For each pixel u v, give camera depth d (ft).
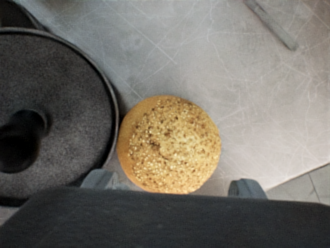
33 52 0.610
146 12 0.718
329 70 0.723
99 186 0.333
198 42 0.720
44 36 0.592
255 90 0.724
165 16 0.718
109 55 0.720
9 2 0.701
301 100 0.725
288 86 0.724
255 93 0.724
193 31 0.720
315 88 0.724
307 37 0.721
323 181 3.523
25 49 0.604
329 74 0.723
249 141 0.726
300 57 0.722
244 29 0.720
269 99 0.724
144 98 0.723
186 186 0.637
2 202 0.627
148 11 0.718
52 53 0.623
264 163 0.728
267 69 0.722
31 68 0.615
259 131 0.726
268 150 0.727
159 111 0.624
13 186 0.652
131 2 0.717
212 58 0.721
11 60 0.599
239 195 0.342
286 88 0.724
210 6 0.718
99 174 0.362
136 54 0.720
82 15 0.717
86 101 0.668
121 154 0.650
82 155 0.691
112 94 0.644
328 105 0.725
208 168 0.639
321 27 0.721
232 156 0.727
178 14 0.718
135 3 0.717
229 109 0.724
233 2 0.718
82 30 0.718
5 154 0.404
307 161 0.728
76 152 0.685
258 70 0.722
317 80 0.724
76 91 0.656
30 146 0.415
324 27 0.721
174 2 0.718
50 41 0.616
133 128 0.631
